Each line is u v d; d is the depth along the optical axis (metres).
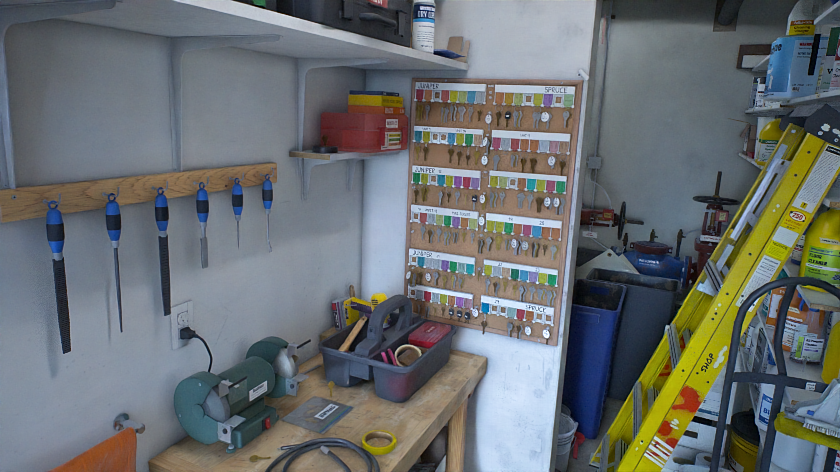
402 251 2.209
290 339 1.918
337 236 2.107
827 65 2.139
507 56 1.906
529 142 1.906
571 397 3.073
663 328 3.314
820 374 2.078
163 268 1.341
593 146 5.207
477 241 2.057
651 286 3.556
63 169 1.139
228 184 1.538
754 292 1.780
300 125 1.806
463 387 1.885
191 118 1.418
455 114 2.002
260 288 1.742
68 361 1.200
